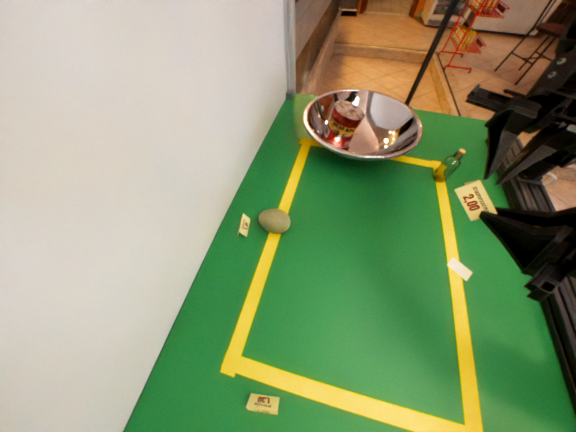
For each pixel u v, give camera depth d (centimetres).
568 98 18.3
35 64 13.8
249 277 42.6
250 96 48.9
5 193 13.8
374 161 58.5
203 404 31.8
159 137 26.3
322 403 31.5
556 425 28.5
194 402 31.9
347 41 275.0
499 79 212.3
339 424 30.0
